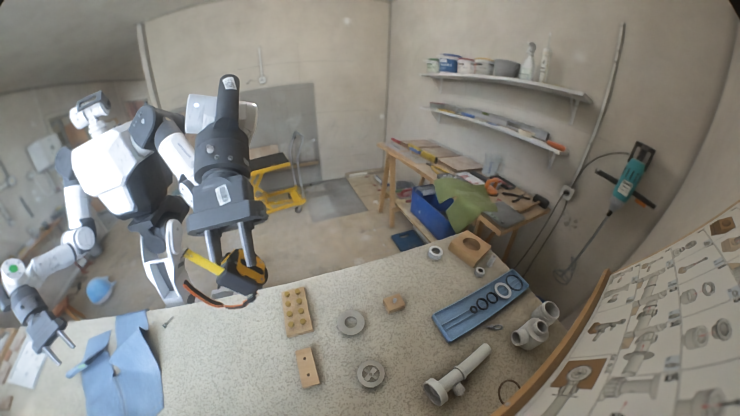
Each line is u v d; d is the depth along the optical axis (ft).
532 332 1.192
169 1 2.332
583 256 2.486
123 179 1.056
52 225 2.199
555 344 1.215
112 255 4.735
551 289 3.202
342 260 5.475
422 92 5.872
